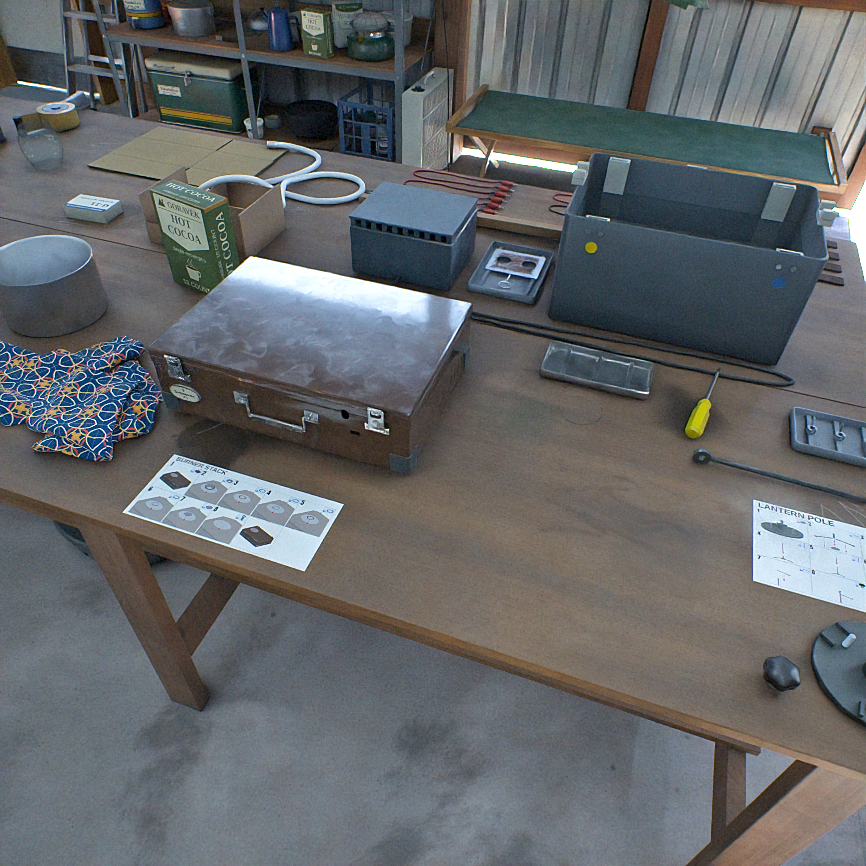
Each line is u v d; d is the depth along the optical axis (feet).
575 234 4.136
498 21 12.335
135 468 3.490
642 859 4.751
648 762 5.231
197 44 12.045
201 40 12.164
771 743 2.567
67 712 5.381
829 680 2.719
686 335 4.331
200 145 6.559
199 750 5.199
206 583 5.334
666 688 2.708
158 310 4.538
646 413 3.920
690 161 10.409
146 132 6.826
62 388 3.795
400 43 10.878
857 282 5.074
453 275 4.750
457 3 11.614
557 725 5.419
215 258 4.405
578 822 4.911
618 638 2.864
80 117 7.074
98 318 4.430
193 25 12.185
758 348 4.224
